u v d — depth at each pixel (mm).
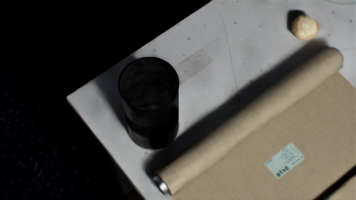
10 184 2021
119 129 1179
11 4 2318
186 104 1200
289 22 1278
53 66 2205
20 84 2175
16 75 2191
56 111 2130
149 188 1129
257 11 1289
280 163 1146
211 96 1207
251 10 1291
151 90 1141
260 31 1269
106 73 1230
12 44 2244
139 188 1130
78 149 2071
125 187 1720
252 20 1280
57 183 2021
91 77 2185
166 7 2307
